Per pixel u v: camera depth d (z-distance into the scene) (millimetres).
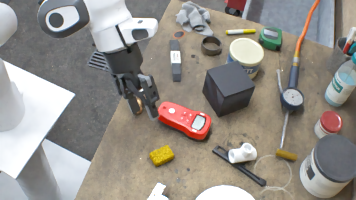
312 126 1052
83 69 2210
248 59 1063
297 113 1072
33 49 2266
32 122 1193
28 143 1151
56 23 761
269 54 1187
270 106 1078
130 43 820
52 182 1606
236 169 962
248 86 993
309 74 1157
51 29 768
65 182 1811
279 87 1100
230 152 955
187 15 1231
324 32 1599
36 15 2429
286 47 1211
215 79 996
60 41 2316
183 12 1210
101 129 2005
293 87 1058
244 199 862
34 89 1263
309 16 1237
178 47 1149
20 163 1111
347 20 1494
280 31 1199
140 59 837
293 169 973
